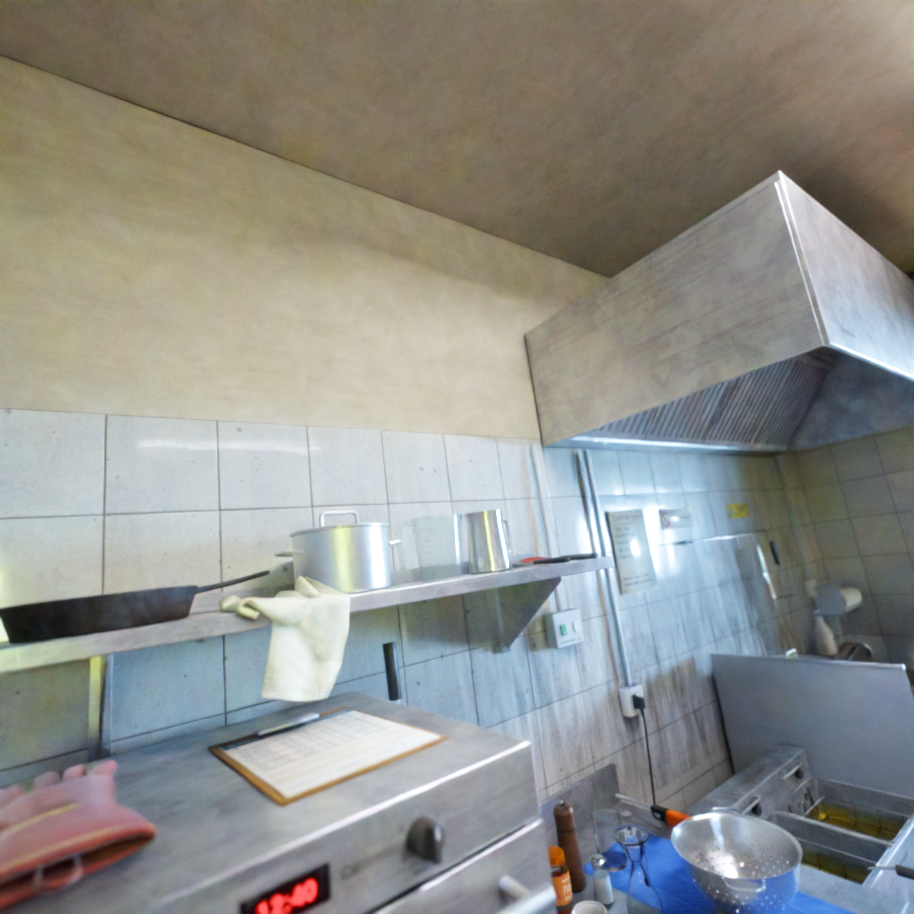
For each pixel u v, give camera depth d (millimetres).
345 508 1258
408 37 1125
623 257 2102
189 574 1027
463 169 1522
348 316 1399
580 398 1592
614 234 1938
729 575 2229
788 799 1527
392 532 1317
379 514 1308
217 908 420
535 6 1096
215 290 1200
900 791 1479
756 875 1064
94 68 1105
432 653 1301
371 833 504
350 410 1334
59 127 1088
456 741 675
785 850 1040
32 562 892
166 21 1033
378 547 1016
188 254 1184
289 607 810
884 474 2641
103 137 1136
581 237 1930
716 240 1254
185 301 1154
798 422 2569
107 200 1109
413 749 656
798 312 1105
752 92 1384
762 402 2266
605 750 1564
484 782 590
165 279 1140
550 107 1349
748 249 1192
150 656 958
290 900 450
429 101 1286
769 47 1260
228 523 1093
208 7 1018
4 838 493
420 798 542
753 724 1807
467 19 1104
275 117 1275
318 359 1316
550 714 1473
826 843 1354
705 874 966
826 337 1062
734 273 1217
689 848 1104
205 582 1041
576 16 1127
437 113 1323
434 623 1325
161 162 1199
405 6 1063
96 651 674
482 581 1068
